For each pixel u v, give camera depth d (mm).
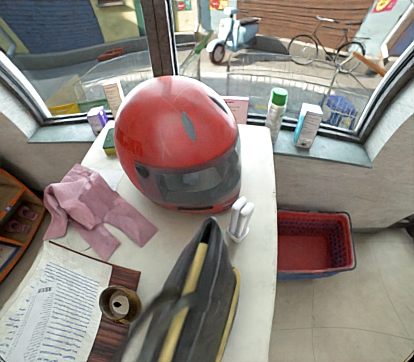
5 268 1052
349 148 727
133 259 384
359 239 1219
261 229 421
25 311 296
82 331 278
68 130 855
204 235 206
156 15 470
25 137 852
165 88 304
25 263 1135
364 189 834
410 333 852
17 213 1329
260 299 331
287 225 1041
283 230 1116
